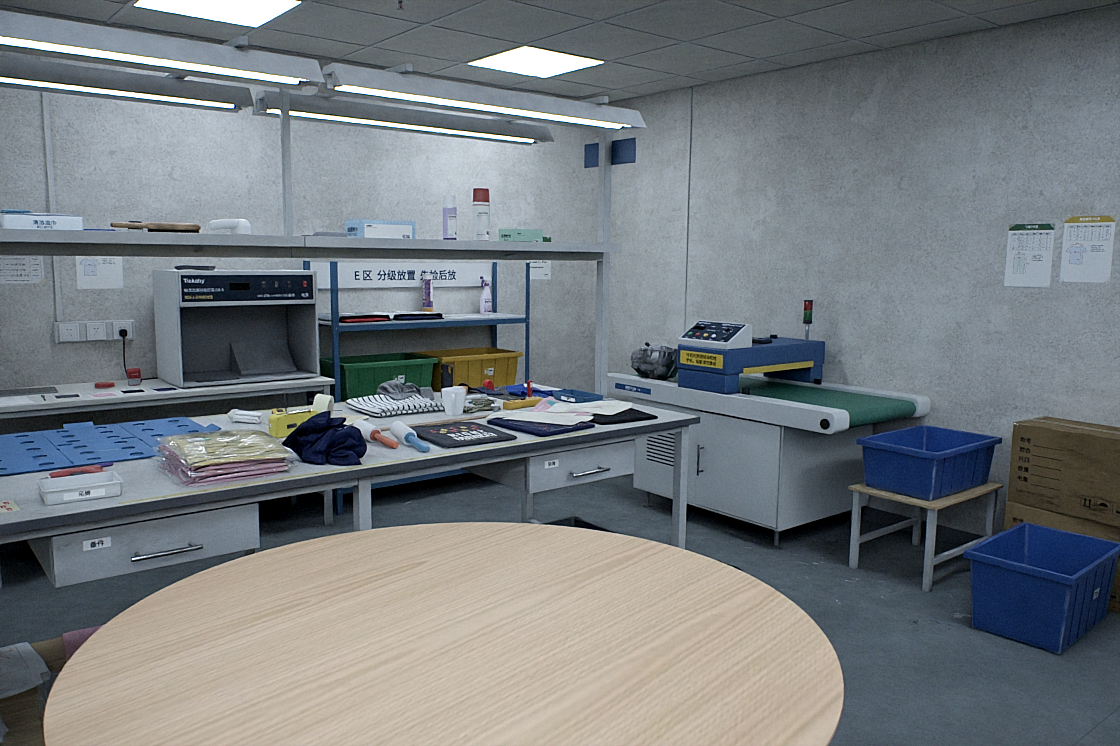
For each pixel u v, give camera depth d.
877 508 4.871
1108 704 2.899
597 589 1.863
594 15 4.051
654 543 2.168
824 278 5.027
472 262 5.759
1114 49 3.802
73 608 3.581
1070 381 4.041
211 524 2.275
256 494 2.332
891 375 4.744
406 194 5.402
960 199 4.378
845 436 4.629
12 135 4.088
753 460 4.430
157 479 2.340
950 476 3.918
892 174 4.653
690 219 5.796
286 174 2.795
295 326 4.828
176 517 2.218
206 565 4.092
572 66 5.117
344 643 1.589
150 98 2.850
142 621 1.674
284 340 4.878
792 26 4.200
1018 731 2.726
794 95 5.093
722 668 1.509
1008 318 4.238
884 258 4.725
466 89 2.809
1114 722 2.786
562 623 1.687
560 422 3.109
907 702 2.897
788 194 5.177
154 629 1.639
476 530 2.254
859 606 3.698
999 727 2.748
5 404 3.737
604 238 3.660
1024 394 4.206
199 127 4.601
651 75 5.362
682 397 4.753
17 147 4.105
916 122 4.527
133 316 4.502
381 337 5.404
